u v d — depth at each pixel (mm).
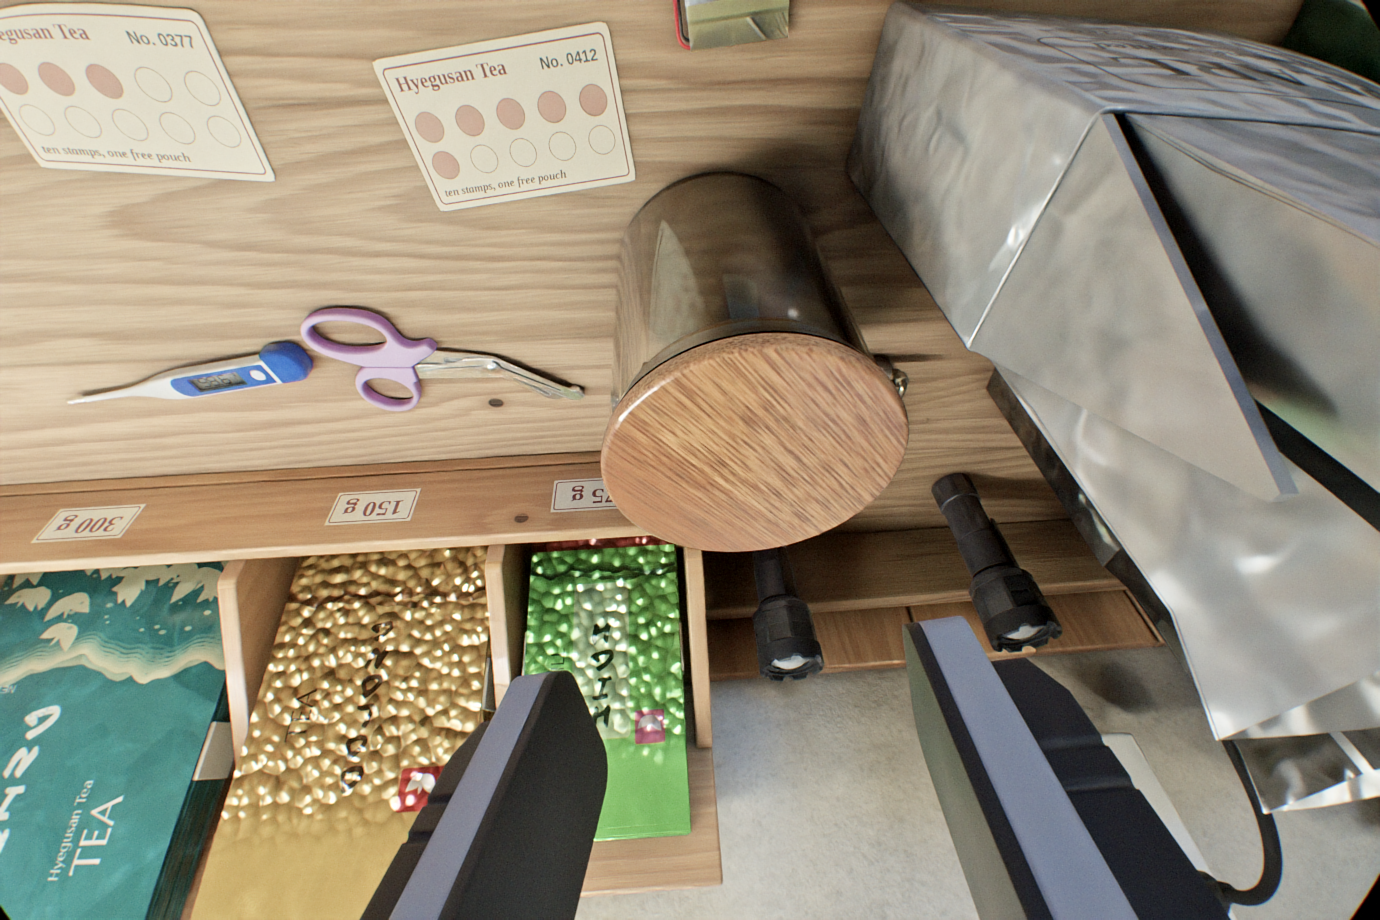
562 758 67
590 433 334
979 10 174
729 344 139
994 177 130
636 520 189
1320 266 73
